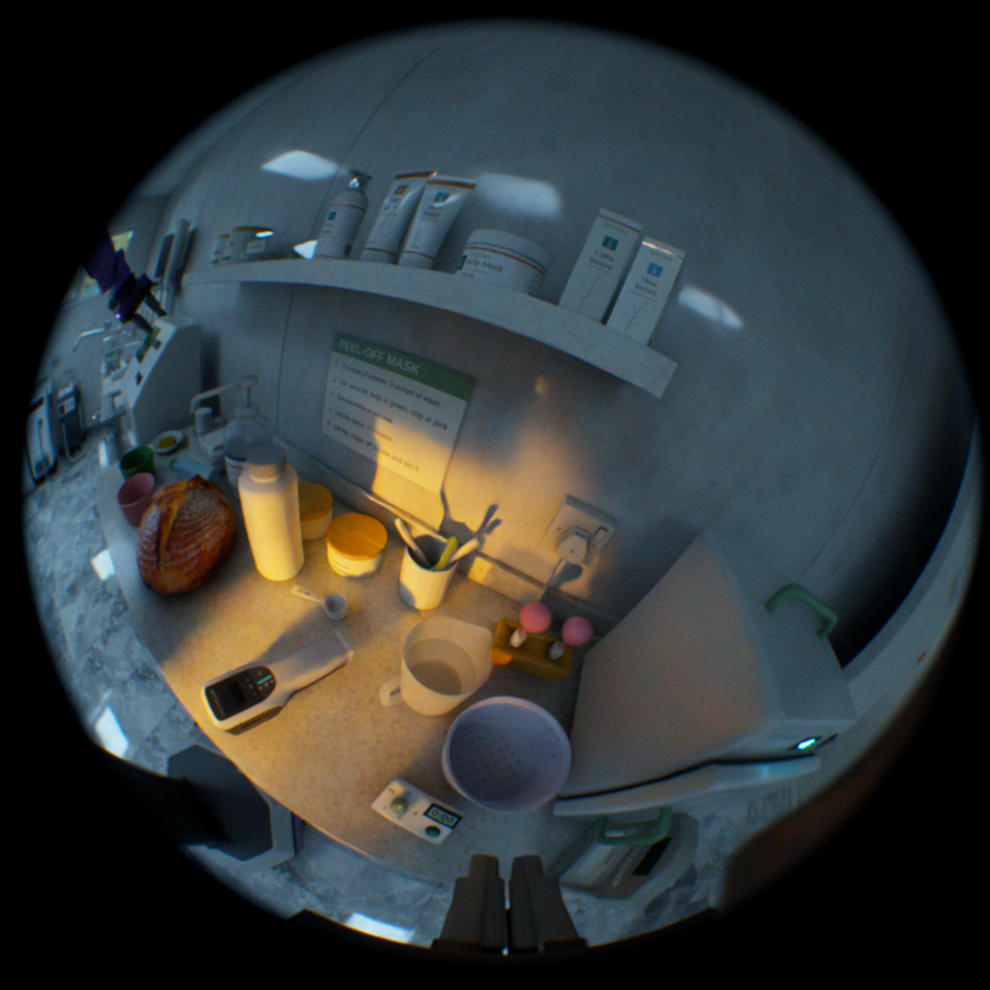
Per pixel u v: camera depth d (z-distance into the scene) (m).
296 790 0.157
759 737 0.102
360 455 0.542
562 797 0.255
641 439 0.385
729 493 0.371
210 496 0.332
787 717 0.093
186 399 0.513
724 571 0.244
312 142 0.225
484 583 0.559
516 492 0.477
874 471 0.237
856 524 0.286
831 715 0.088
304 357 0.487
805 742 0.095
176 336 0.378
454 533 0.550
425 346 0.416
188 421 0.552
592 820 0.209
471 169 0.263
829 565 0.336
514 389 0.409
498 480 0.477
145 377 0.332
